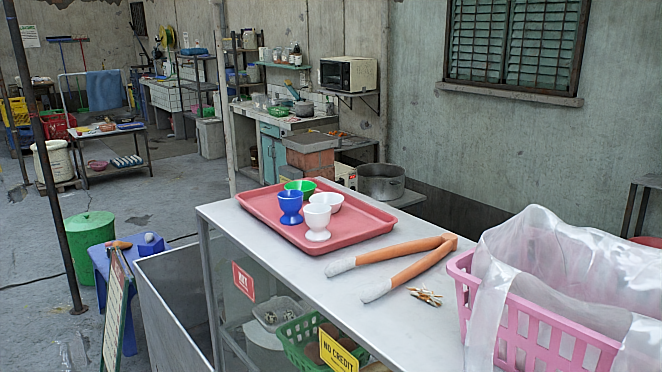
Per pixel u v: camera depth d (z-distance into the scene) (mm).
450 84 3499
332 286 672
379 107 4277
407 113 4016
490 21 3157
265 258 753
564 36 2812
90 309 3108
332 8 4517
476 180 3584
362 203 910
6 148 7086
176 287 1773
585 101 2812
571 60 2803
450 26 3442
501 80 3187
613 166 2764
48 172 2768
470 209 3690
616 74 2645
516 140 3238
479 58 3312
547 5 2861
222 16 6269
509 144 3288
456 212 3813
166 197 5017
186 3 7338
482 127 3438
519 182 3289
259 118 4958
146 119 8690
